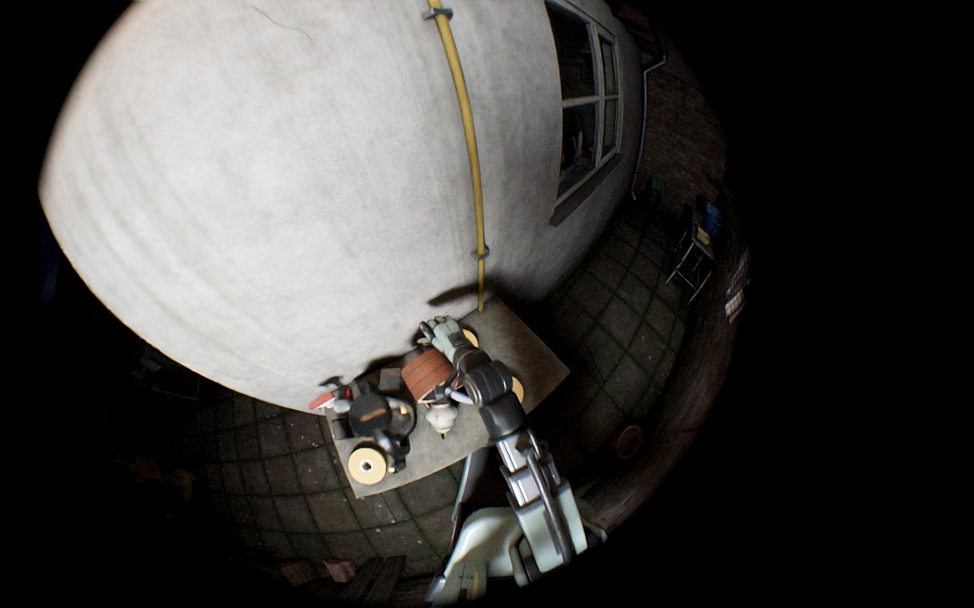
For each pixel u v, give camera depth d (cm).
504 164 46.8
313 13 16.3
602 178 78.8
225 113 20.1
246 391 54.6
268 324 43.5
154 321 28.0
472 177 42.4
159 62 8.8
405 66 26.5
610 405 67.0
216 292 33.6
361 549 41.4
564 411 84.5
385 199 39.4
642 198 148.2
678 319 60.7
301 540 43.7
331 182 33.4
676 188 90.5
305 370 59.5
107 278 17.1
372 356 70.0
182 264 27.5
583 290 137.6
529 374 56.0
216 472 88.3
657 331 73.2
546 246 85.8
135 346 142.5
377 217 40.9
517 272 83.9
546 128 45.9
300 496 81.2
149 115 12.8
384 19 20.3
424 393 45.3
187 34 8.9
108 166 11.0
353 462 47.9
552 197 65.9
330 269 42.8
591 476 37.2
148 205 19.4
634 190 165.7
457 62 25.9
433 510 64.7
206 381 186.8
